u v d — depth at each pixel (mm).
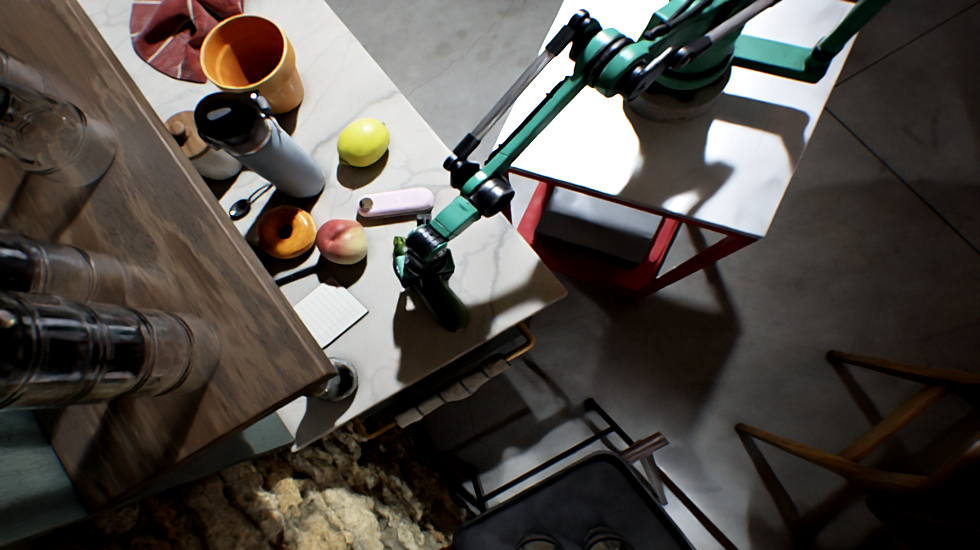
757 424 1541
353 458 1112
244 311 430
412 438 1603
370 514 989
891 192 1556
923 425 1472
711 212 772
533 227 1568
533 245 1561
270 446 756
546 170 820
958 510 777
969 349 1475
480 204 608
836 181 1584
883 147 1574
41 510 404
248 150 671
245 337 427
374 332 834
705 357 1586
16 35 503
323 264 855
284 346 421
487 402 1677
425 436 1696
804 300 1560
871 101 1595
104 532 522
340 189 873
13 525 379
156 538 562
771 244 1593
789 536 1493
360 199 837
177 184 455
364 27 1907
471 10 1846
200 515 644
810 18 781
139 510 557
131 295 449
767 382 1550
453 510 1503
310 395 725
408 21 1881
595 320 1652
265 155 698
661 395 1594
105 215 463
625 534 846
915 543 1064
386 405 1255
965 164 1532
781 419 1532
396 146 866
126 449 433
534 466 1630
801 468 1509
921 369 1211
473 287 817
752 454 1534
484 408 1676
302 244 838
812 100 767
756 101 780
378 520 1060
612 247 1424
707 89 749
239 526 680
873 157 1575
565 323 1666
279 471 868
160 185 458
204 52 800
